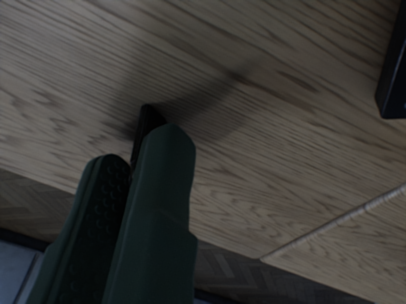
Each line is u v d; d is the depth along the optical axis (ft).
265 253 0.667
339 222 0.549
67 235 0.342
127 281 0.251
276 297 9.202
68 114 0.434
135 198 0.308
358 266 0.656
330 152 0.425
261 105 0.382
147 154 0.340
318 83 0.350
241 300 9.755
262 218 0.566
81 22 0.331
